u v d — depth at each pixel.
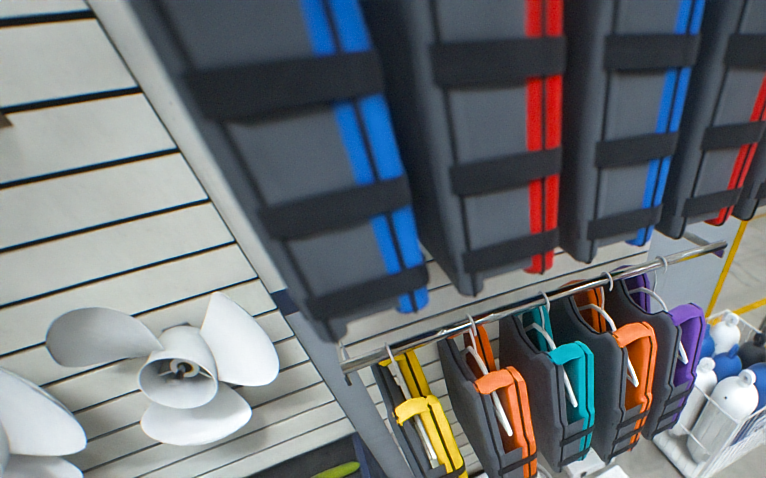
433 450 0.723
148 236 0.547
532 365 0.791
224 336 0.656
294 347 0.809
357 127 0.253
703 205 0.479
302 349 0.822
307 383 0.890
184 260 0.594
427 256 0.820
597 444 1.025
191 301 0.641
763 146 0.474
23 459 0.609
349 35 0.217
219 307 0.632
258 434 0.916
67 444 0.590
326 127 0.246
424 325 0.948
